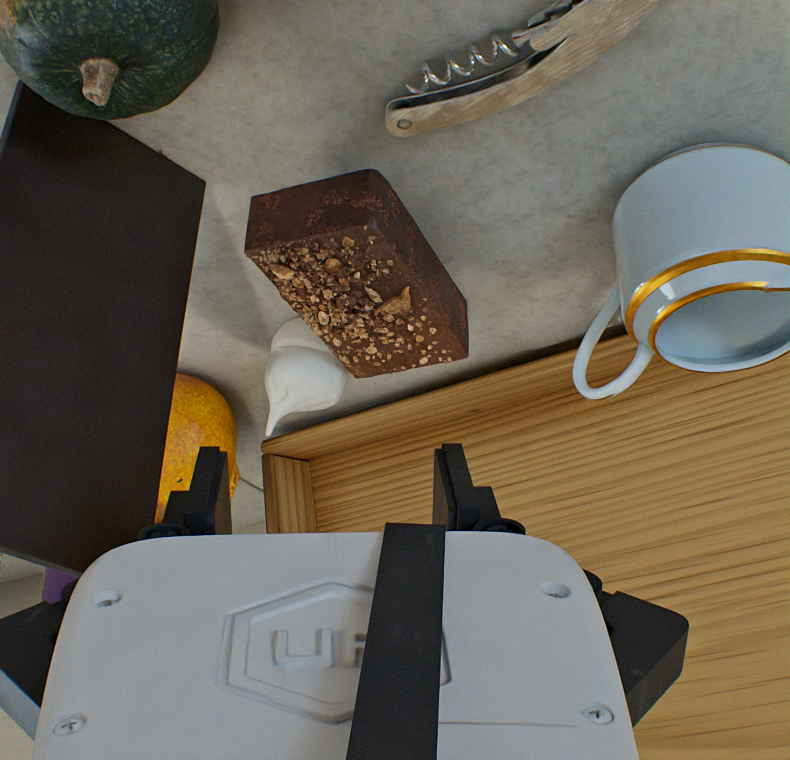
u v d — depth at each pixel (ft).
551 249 1.575
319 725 0.515
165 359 1.296
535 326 1.758
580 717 0.534
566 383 1.833
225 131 1.358
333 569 0.654
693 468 1.727
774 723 1.581
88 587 0.639
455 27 1.204
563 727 0.525
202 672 0.555
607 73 1.262
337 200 1.411
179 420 1.803
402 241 1.453
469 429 1.956
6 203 1.183
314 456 2.101
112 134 1.337
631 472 1.781
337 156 1.401
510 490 1.891
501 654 0.578
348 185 1.417
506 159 1.403
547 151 1.388
